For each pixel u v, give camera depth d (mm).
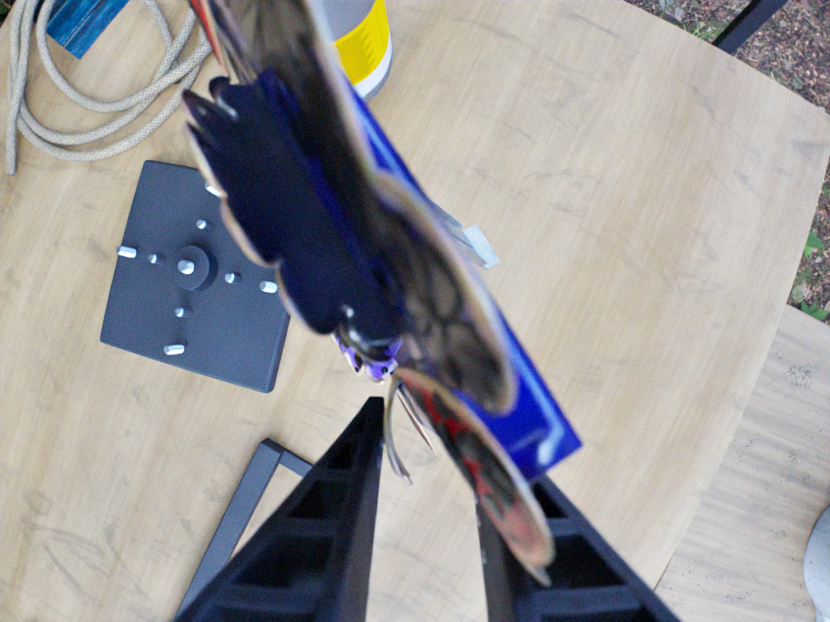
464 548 267
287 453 273
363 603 70
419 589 268
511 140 276
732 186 266
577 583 65
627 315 267
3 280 297
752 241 263
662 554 259
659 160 270
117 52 299
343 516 69
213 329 271
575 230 271
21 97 294
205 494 279
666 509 260
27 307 294
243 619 52
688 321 264
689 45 271
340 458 89
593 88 275
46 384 291
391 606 268
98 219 293
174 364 272
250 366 268
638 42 274
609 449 264
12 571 287
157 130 293
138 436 284
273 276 270
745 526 357
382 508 272
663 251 267
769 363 363
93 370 288
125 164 293
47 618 284
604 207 271
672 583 359
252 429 279
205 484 279
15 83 288
